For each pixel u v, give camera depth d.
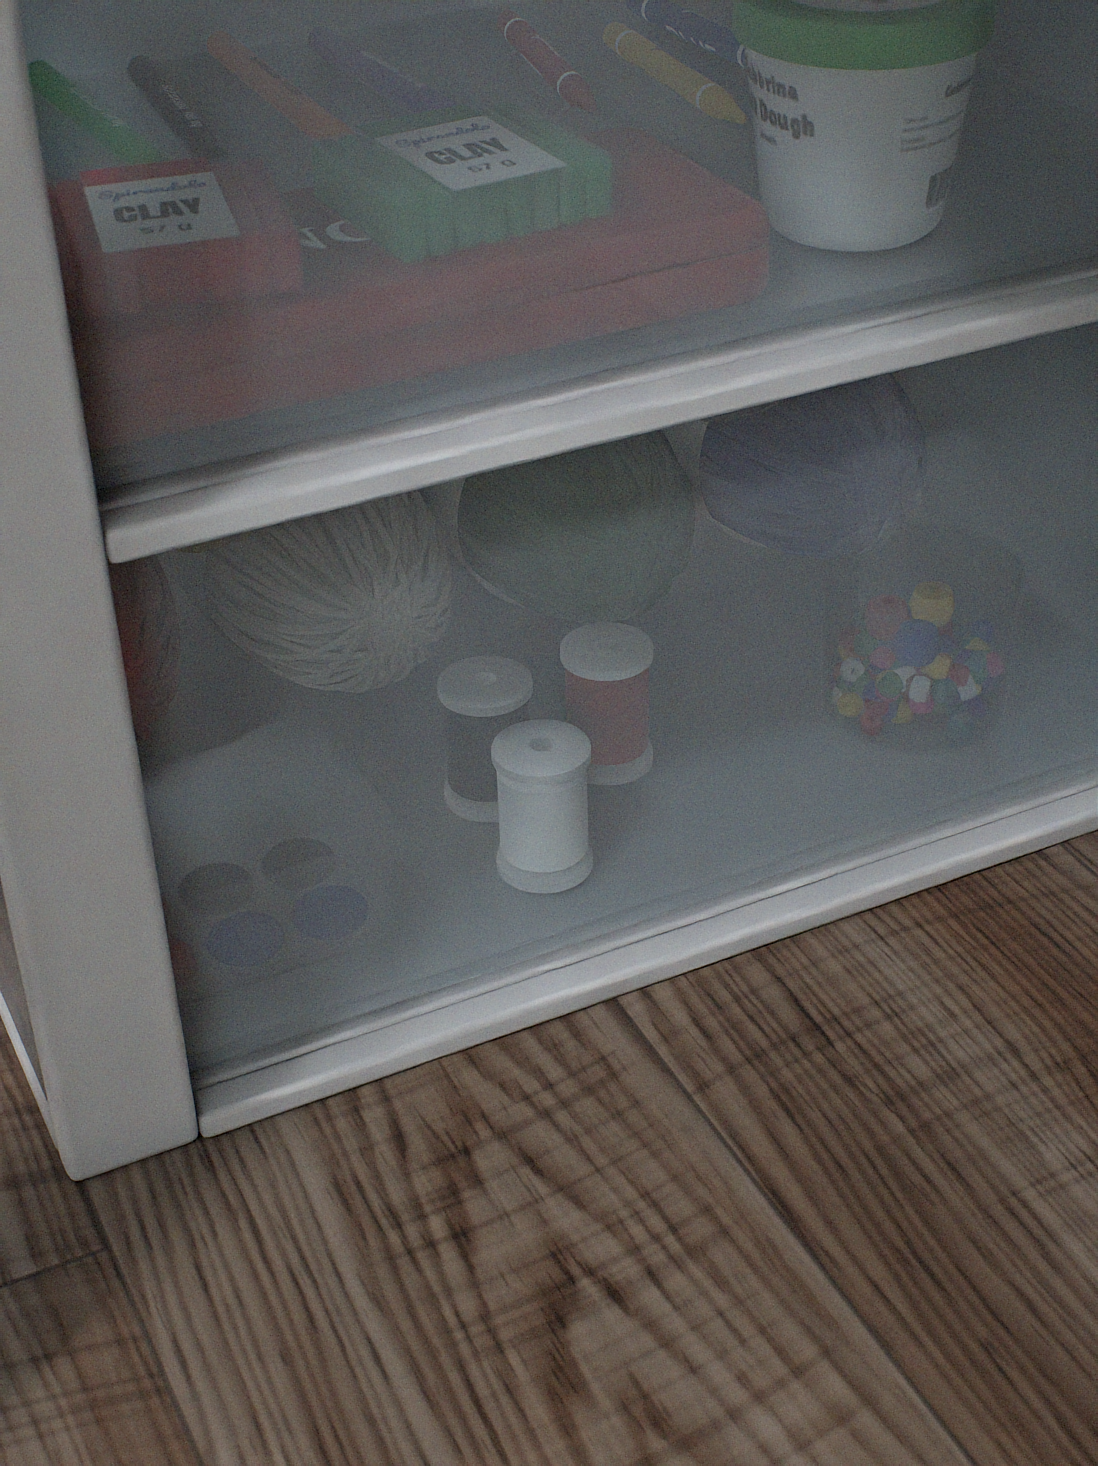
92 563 0.467
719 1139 0.564
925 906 0.639
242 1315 0.520
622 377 0.522
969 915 0.636
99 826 0.502
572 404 0.511
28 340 0.435
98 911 0.515
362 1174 0.557
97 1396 0.501
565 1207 0.546
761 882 0.637
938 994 0.608
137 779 0.501
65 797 0.494
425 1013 0.595
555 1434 0.490
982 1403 0.494
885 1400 0.495
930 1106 0.572
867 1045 0.591
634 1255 0.532
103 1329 0.517
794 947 0.626
